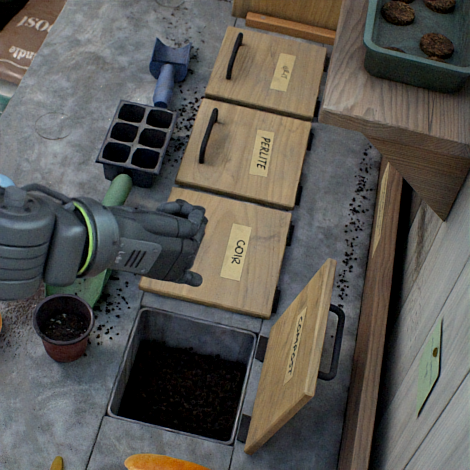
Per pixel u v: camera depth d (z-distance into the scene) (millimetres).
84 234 669
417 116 837
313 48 1575
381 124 828
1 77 2346
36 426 1074
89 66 1494
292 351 1050
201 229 769
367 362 1073
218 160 1373
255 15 1604
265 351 1179
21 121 1395
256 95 1478
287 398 994
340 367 1181
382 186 1333
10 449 1051
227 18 1621
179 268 754
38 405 1093
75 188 1321
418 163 925
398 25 918
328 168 1410
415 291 1079
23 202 647
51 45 1518
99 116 1422
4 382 1106
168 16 1605
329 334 1212
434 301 950
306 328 1033
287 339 1095
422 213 1155
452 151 835
